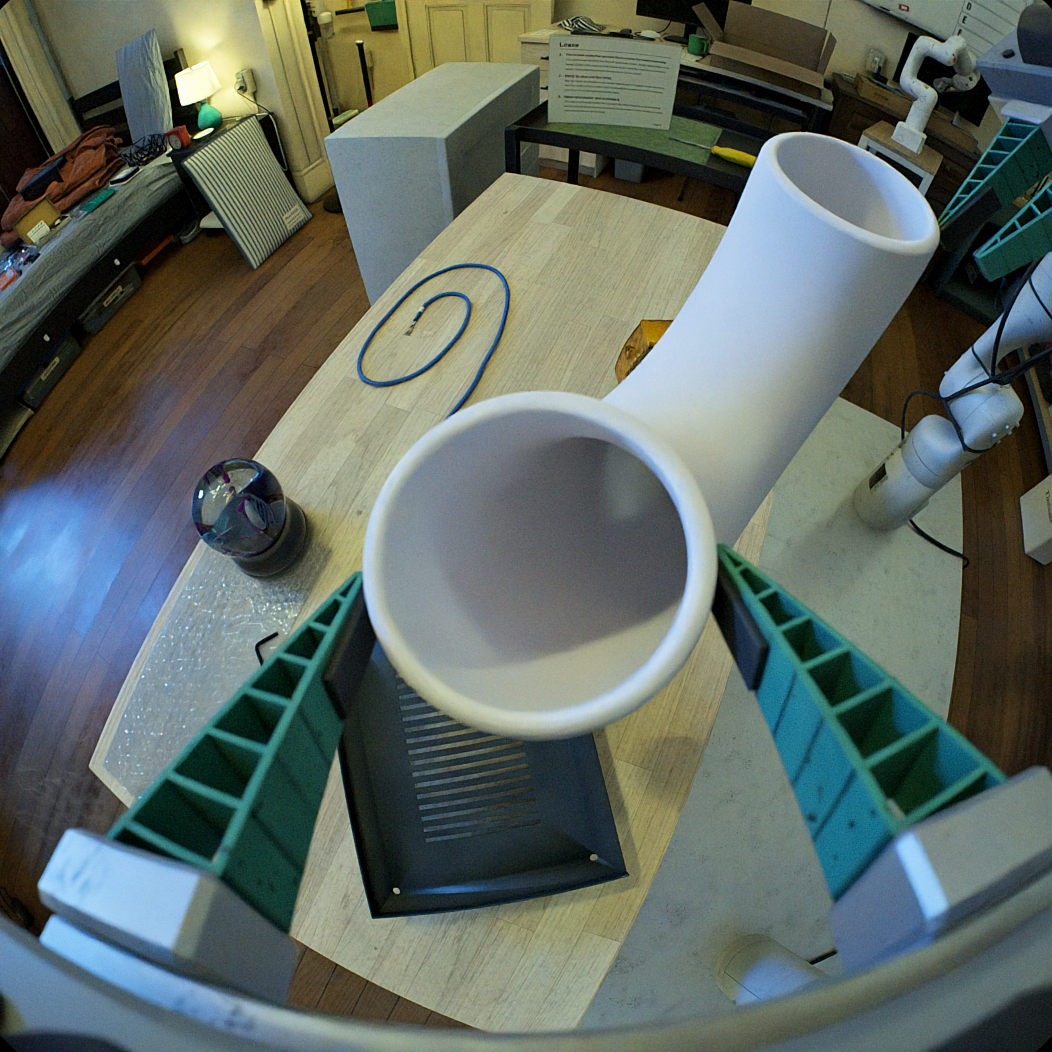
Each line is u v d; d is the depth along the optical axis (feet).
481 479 0.409
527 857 1.199
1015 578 4.118
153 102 4.736
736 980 1.241
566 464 0.546
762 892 1.574
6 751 3.272
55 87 4.732
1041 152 0.268
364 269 4.573
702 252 2.495
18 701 3.543
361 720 1.368
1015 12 2.217
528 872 1.180
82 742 3.453
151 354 5.623
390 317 2.248
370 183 3.601
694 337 0.483
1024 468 4.785
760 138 3.039
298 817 0.192
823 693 0.222
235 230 5.724
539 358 2.114
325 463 1.896
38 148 5.577
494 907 1.236
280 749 0.191
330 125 5.717
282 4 4.107
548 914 1.226
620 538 0.589
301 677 0.251
